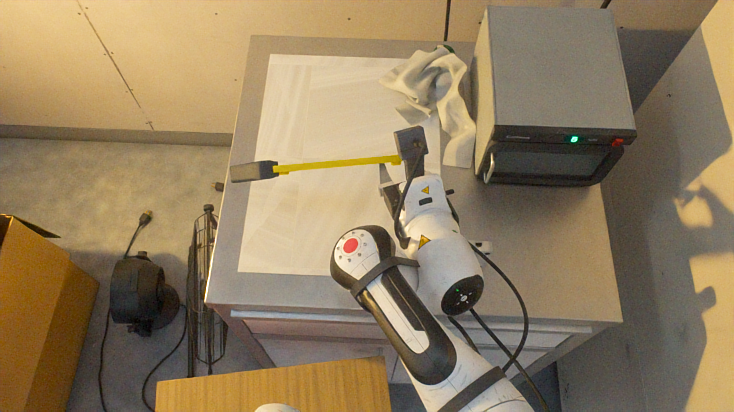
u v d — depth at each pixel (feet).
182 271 7.139
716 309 3.433
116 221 7.450
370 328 4.042
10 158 7.882
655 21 5.537
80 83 6.845
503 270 3.620
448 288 2.548
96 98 7.103
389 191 3.137
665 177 4.086
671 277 3.952
